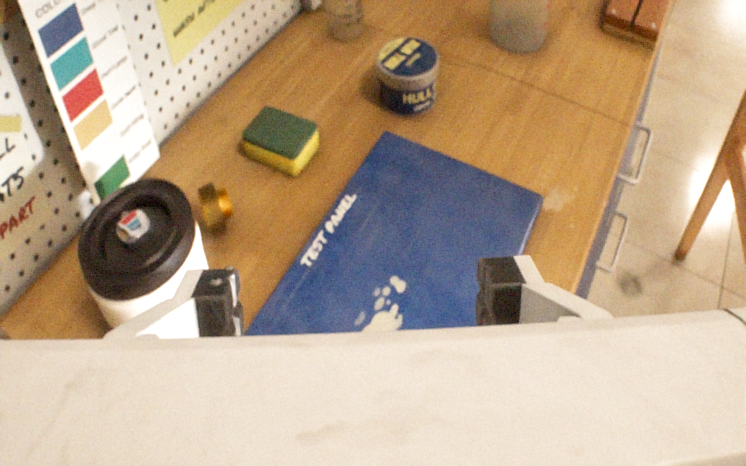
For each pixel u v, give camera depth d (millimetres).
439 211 724
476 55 955
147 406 94
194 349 108
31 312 691
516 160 801
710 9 2802
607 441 85
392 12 1049
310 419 92
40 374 101
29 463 83
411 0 1072
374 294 655
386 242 699
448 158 779
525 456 83
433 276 665
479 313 162
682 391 93
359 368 102
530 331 110
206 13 871
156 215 625
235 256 727
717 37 2645
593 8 1035
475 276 662
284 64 969
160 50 815
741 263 1835
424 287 657
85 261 583
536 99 880
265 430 90
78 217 770
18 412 92
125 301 576
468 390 96
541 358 103
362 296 655
